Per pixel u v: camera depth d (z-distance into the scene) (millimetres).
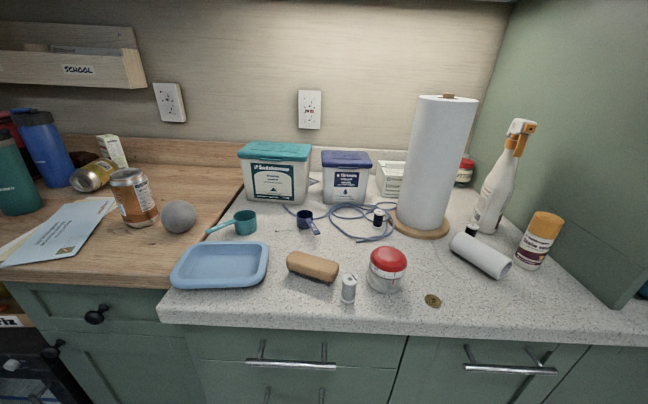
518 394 532
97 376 655
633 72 410
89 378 660
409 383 515
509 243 582
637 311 426
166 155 903
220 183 797
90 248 503
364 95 814
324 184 678
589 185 470
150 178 807
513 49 688
